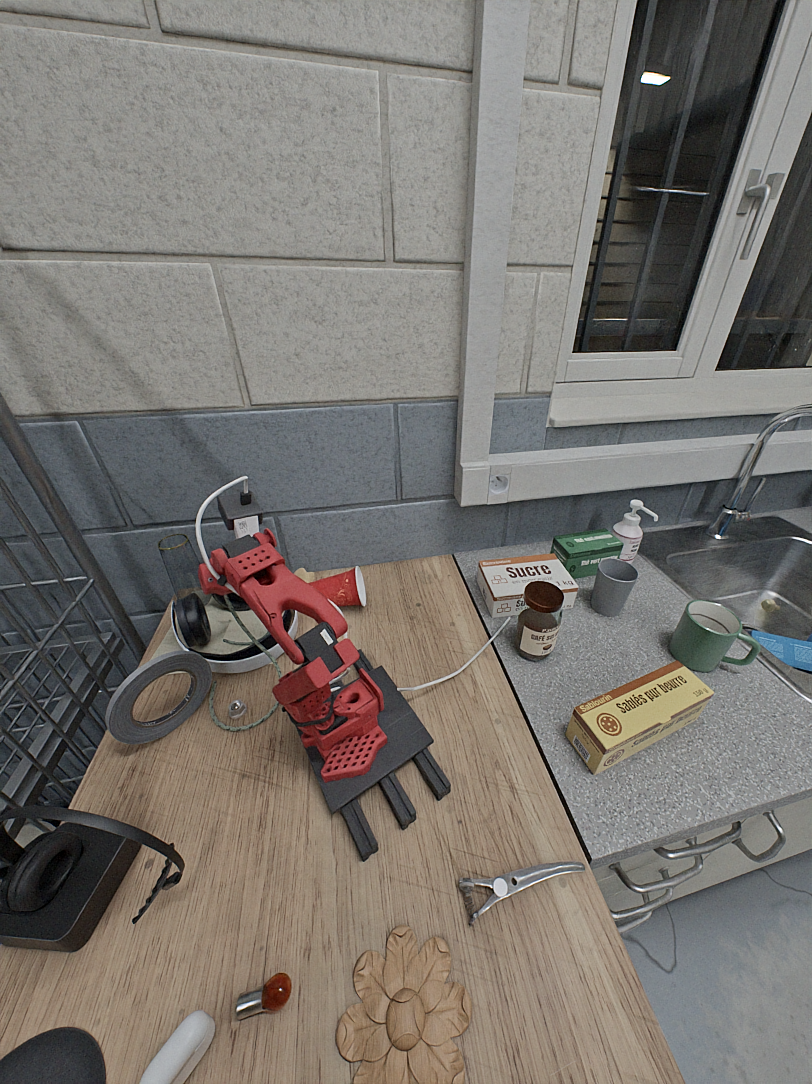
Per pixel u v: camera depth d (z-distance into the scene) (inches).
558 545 32.84
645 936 39.40
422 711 22.73
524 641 25.20
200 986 13.69
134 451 25.55
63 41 16.49
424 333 25.77
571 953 14.48
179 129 18.57
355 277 23.28
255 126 19.09
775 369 40.75
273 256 21.94
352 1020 12.99
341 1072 12.21
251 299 22.69
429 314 25.24
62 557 28.15
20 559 27.53
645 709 20.18
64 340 21.75
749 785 19.48
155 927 14.94
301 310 23.53
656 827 17.93
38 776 20.88
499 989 13.72
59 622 23.14
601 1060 12.44
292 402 26.18
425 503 32.77
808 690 24.05
